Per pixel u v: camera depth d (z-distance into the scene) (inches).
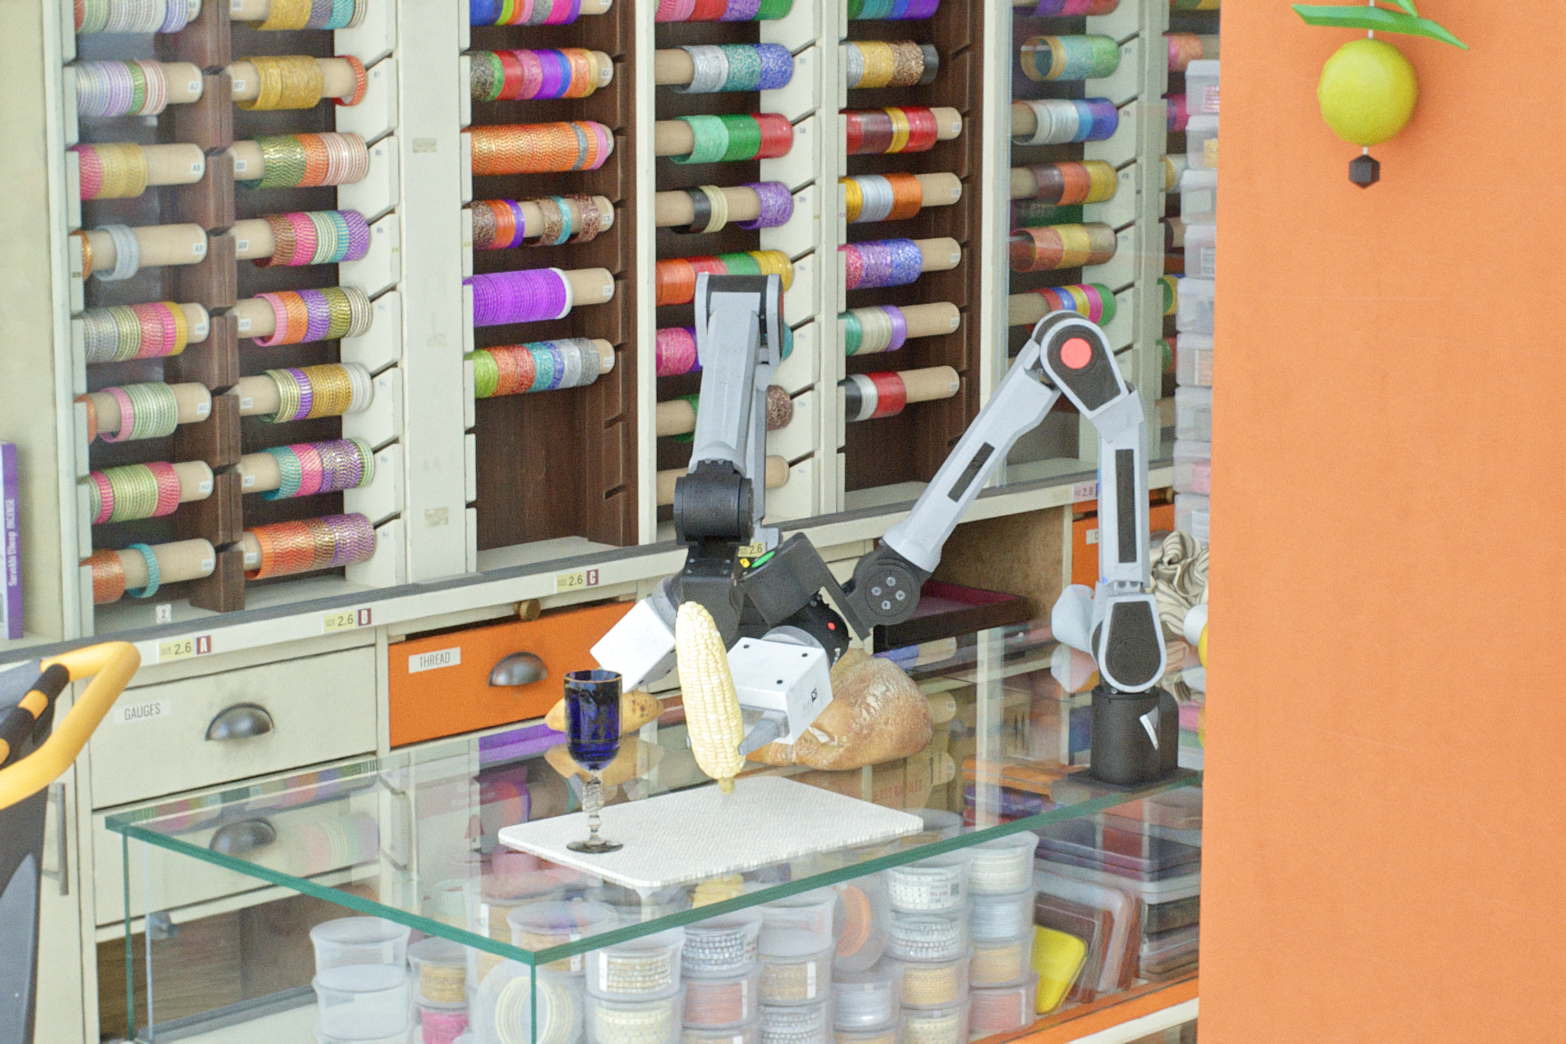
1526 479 57.31
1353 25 57.47
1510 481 57.54
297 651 167.71
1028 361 119.74
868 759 124.45
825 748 124.32
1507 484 57.59
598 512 185.34
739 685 117.70
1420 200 58.16
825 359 191.79
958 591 212.44
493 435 182.98
